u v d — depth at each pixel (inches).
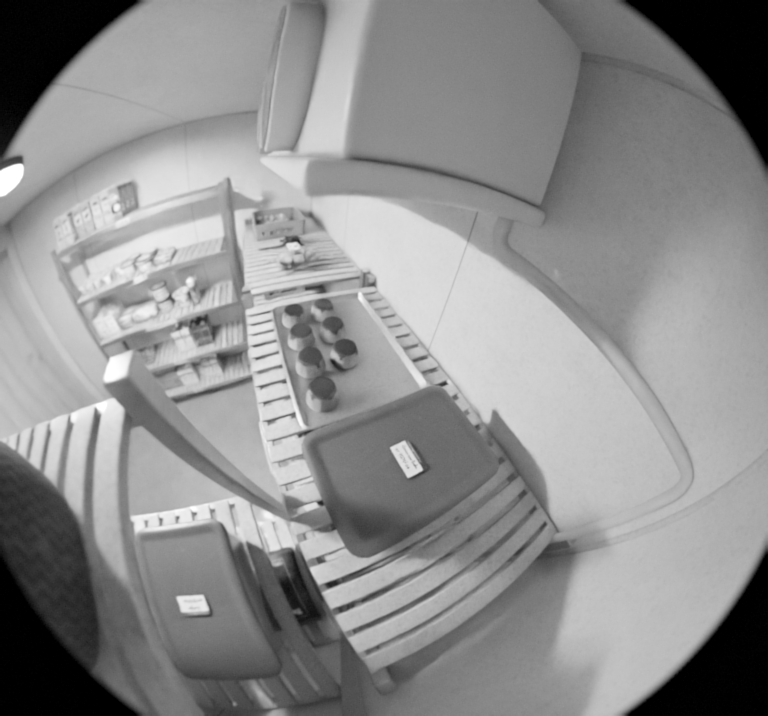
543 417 15.95
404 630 9.13
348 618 9.49
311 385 19.86
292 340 24.03
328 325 25.41
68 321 31.41
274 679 5.28
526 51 2.89
